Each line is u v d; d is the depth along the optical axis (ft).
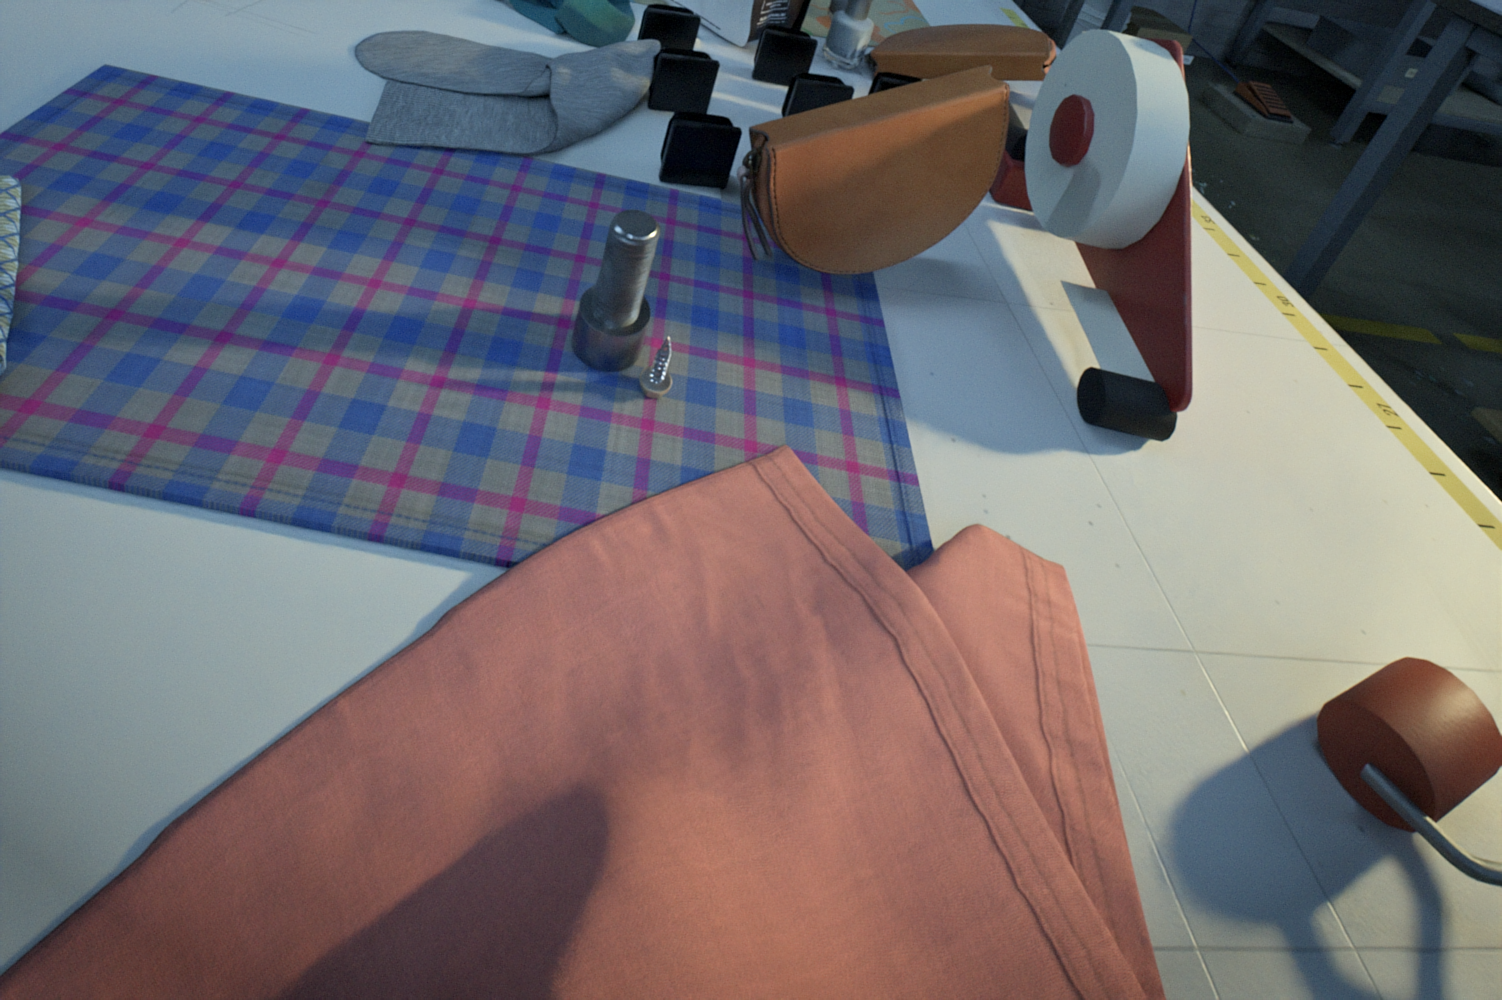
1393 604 1.084
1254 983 0.714
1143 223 1.349
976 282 1.493
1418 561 1.155
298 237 1.210
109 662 0.734
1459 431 5.752
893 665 0.835
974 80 1.335
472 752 0.728
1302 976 0.725
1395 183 9.308
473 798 0.701
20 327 0.987
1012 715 0.846
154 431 0.912
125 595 0.781
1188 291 1.241
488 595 0.839
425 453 0.958
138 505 0.853
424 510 0.900
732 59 2.077
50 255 1.087
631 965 0.553
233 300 1.088
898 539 0.993
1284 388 1.421
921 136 1.304
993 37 2.116
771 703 0.788
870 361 1.242
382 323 1.107
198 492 0.865
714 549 0.924
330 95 1.561
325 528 0.868
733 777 0.725
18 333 0.979
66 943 0.583
